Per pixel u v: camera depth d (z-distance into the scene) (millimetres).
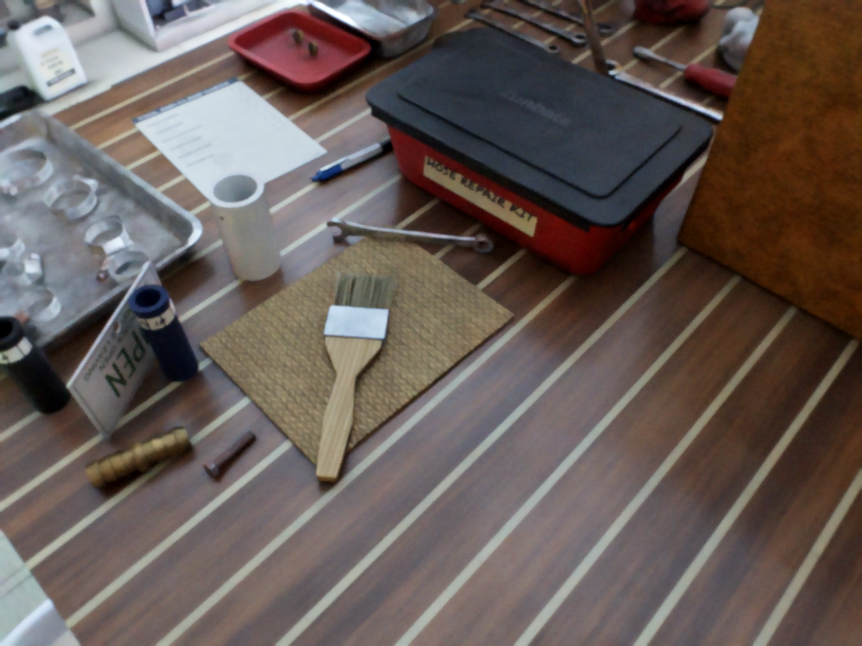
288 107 823
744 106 550
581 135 623
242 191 619
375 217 702
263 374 574
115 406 542
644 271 655
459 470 524
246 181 609
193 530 494
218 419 552
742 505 507
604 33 921
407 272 648
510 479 519
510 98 659
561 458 531
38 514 502
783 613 459
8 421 551
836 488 515
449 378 577
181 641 447
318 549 486
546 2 987
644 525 497
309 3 903
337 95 839
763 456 532
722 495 512
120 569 477
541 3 972
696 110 811
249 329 604
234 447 527
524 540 490
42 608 632
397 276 644
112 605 461
